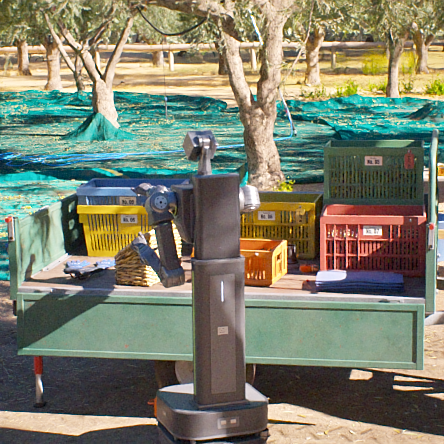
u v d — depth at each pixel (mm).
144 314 5859
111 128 19672
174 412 5302
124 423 5935
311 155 16923
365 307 5662
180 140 19187
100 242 6722
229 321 5297
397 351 5656
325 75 36656
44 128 21578
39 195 13491
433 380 6551
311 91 28074
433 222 5602
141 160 16621
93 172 14867
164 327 5847
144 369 6827
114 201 6665
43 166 16112
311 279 6091
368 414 6013
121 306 5876
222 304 5275
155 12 20820
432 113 21788
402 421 5902
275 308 5742
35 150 18052
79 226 7053
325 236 6132
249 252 5937
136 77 38579
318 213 6754
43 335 5960
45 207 6497
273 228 6598
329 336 5707
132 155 17231
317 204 6632
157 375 5972
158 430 5538
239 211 5269
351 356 5697
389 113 23713
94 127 19661
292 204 6537
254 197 5462
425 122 21470
